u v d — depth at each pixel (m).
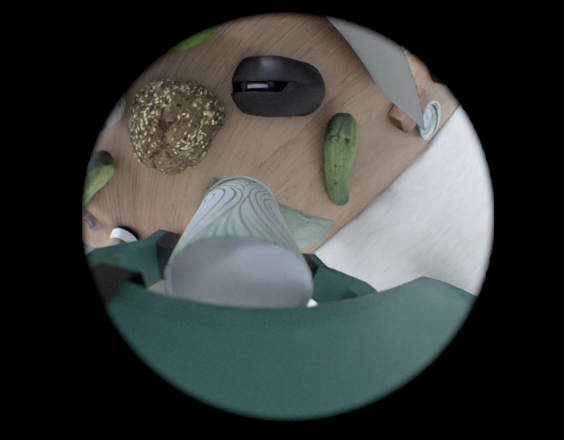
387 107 0.161
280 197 0.246
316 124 0.168
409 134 0.211
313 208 0.293
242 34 0.064
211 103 0.100
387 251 0.298
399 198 0.306
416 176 0.277
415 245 0.249
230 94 0.113
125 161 0.106
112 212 0.136
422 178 0.263
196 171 0.165
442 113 0.174
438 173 0.229
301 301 0.055
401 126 0.167
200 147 0.131
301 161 0.207
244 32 0.063
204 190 0.190
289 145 0.183
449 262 0.176
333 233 0.398
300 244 0.381
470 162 0.156
